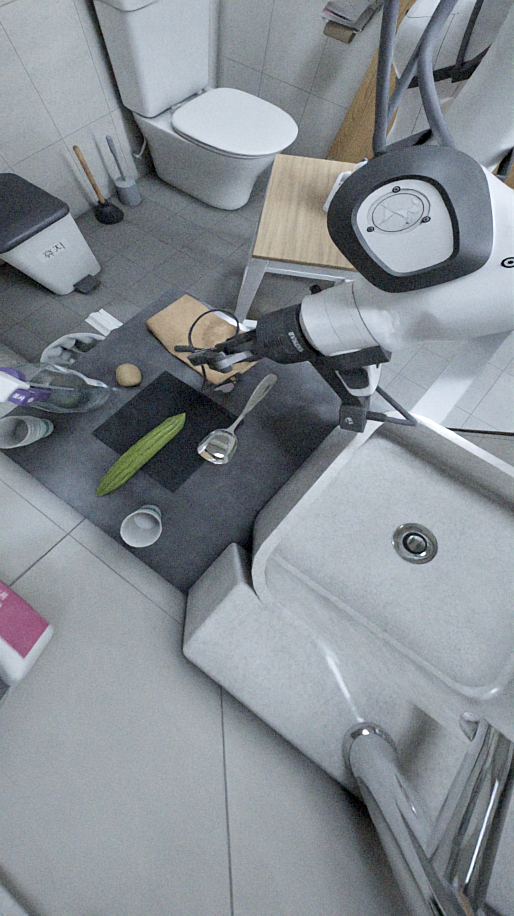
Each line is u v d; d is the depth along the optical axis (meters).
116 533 0.456
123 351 0.553
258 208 1.592
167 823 0.198
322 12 0.982
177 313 0.550
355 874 0.236
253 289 0.848
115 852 0.173
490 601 0.427
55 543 0.373
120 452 0.494
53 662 0.246
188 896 0.174
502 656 0.406
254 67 1.357
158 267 1.454
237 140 1.129
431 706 0.326
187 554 0.450
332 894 0.216
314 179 0.745
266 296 1.415
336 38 1.045
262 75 1.367
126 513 0.465
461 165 0.173
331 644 0.326
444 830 0.220
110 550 0.426
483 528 0.457
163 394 0.528
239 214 1.576
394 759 0.278
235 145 1.123
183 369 0.545
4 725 0.194
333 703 0.310
